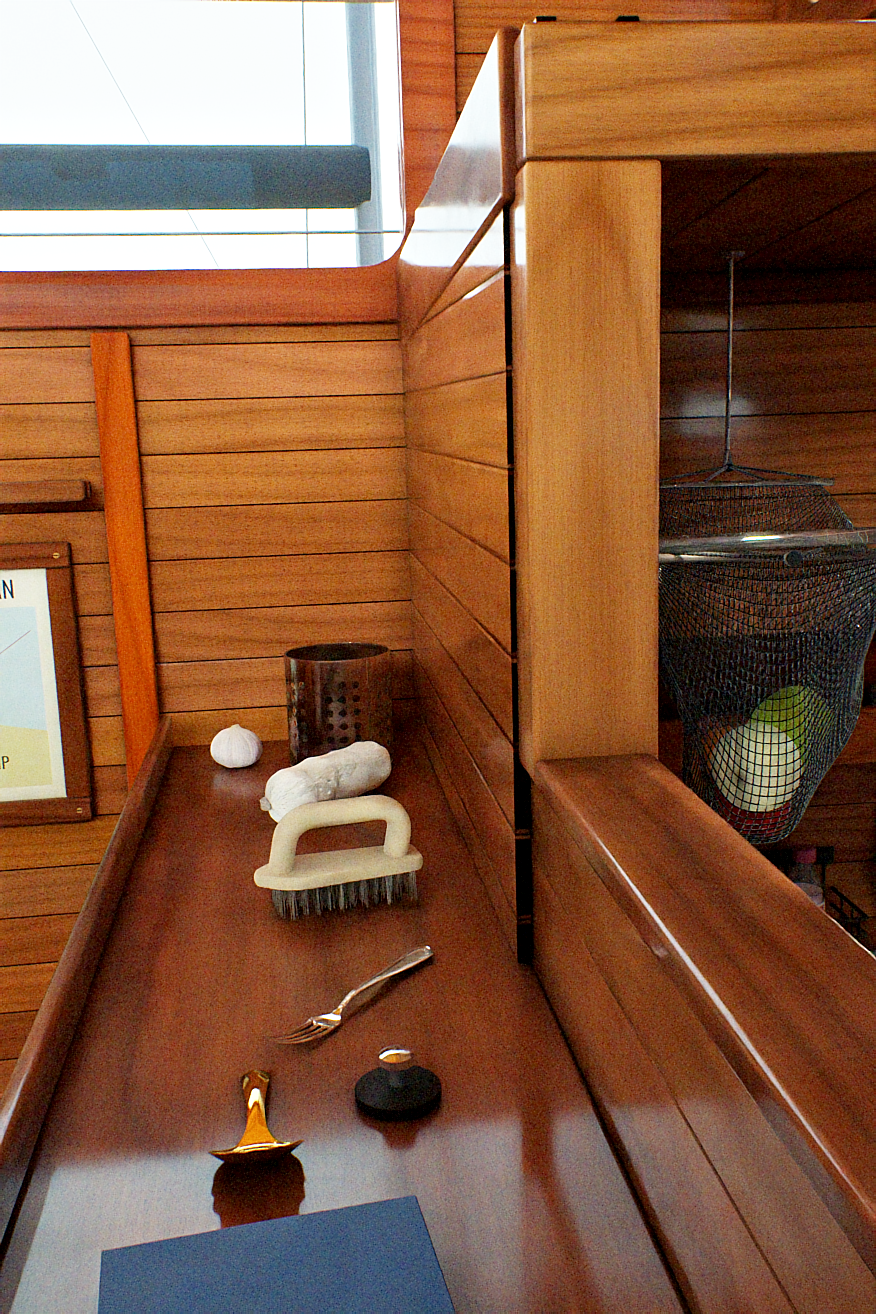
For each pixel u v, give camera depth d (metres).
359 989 0.837
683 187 0.987
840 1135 0.382
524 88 0.725
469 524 1.007
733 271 1.369
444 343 1.100
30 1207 0.634
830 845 1.716
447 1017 0.815
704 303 1.372
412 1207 0.576
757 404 1.418
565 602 0.784
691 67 0.731
